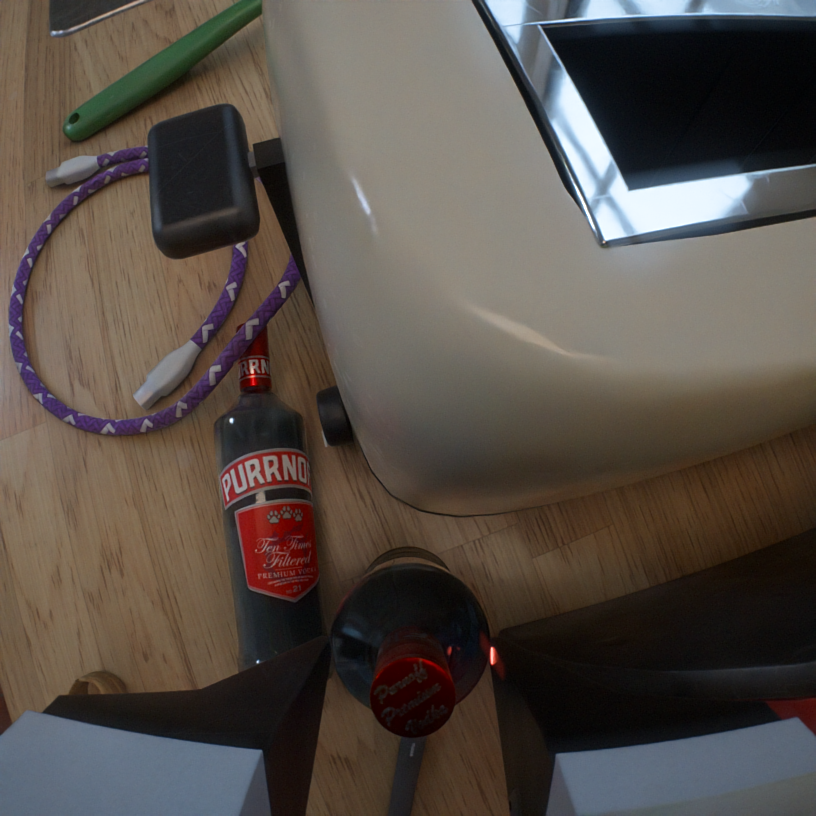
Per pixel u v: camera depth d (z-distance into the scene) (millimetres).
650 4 75
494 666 113
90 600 237
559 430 70
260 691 85
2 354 273
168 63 295
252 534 204
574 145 68
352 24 77
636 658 139
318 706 104
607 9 75
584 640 173
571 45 79
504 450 79
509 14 75
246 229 103
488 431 74
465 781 209
